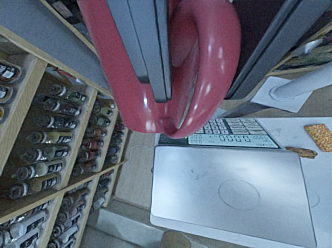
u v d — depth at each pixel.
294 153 0.156
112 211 0.989
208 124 0.253
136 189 1.139
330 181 0.235
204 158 0.182
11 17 0.451
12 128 0.361
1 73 0.333
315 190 0.238
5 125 0.350
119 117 1.076
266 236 0.145
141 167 1.174
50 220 0.538
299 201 0.144
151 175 1.132
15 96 0.370
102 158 0.830
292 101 0.388
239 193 0.161
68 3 0.373
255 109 0.536
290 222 0.142
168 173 0.190
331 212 0.226
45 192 0.531
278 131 0.275
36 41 0.533
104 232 0.950
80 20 0.417
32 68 0.381
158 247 0.836
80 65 0.761
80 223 0.763
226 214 0.160
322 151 0.248
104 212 0.989
